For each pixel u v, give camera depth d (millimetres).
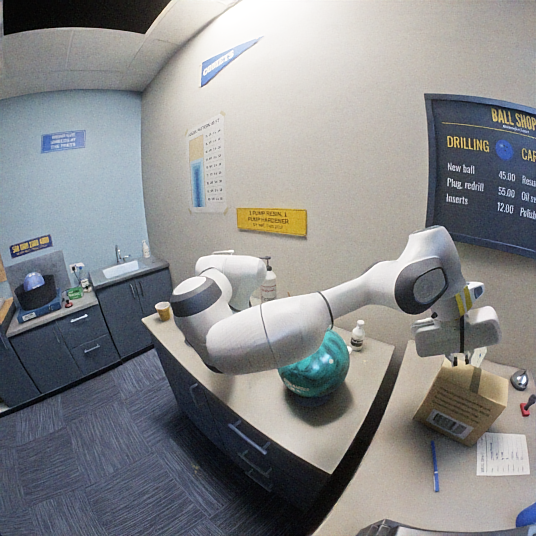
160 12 664
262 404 578
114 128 1664
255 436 577
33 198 1191
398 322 771
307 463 397
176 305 355
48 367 1099
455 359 349
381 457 338
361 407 537
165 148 1589
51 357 1132
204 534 522
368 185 720
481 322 280
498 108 317
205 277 406
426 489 224
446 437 329
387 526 143
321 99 715
